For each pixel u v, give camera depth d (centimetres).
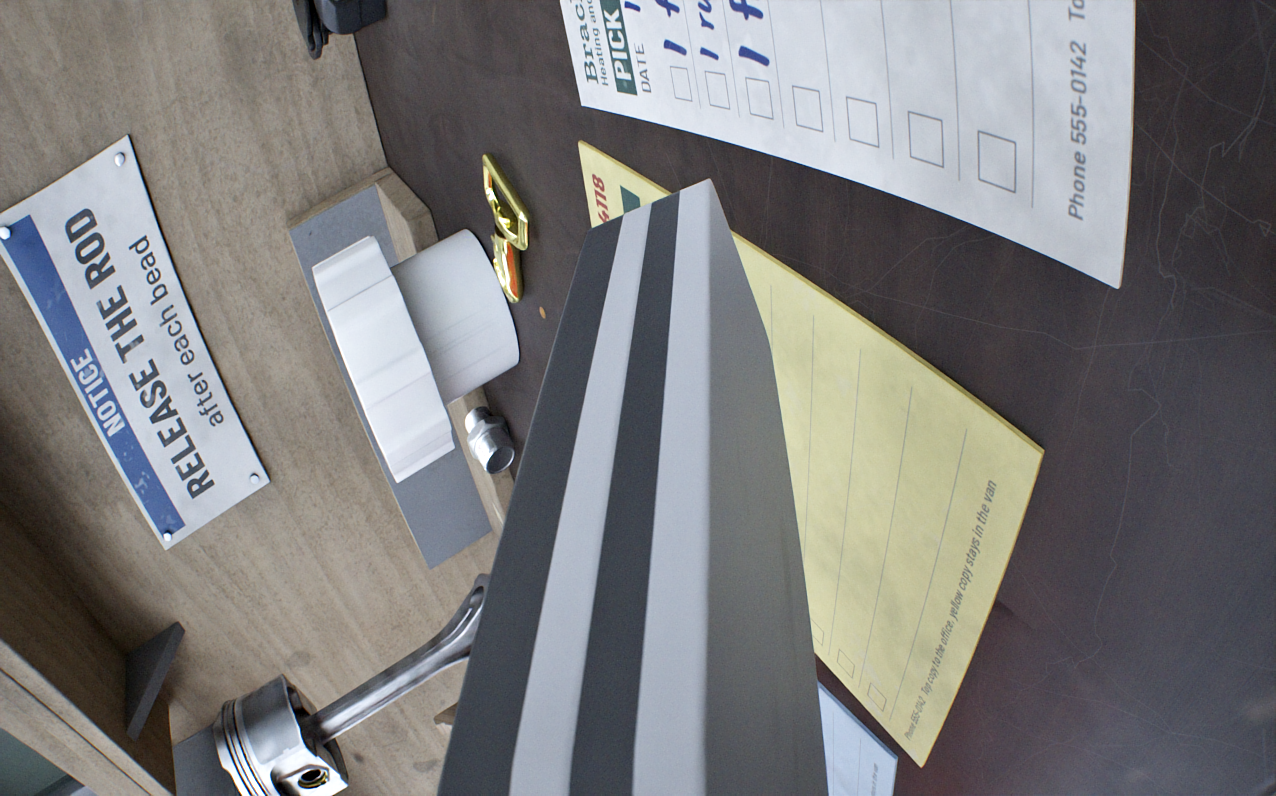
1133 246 6.9
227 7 39.1
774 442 6.2
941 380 10.9
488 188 27.3
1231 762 7.3
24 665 35.8
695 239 5.7
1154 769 8.7
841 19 9.6
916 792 17.0
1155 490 7.6
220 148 43.2
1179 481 7.2
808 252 12.9
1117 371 7.7
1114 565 8.7
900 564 13.9
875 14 9.0
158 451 47.8
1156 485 7.6
